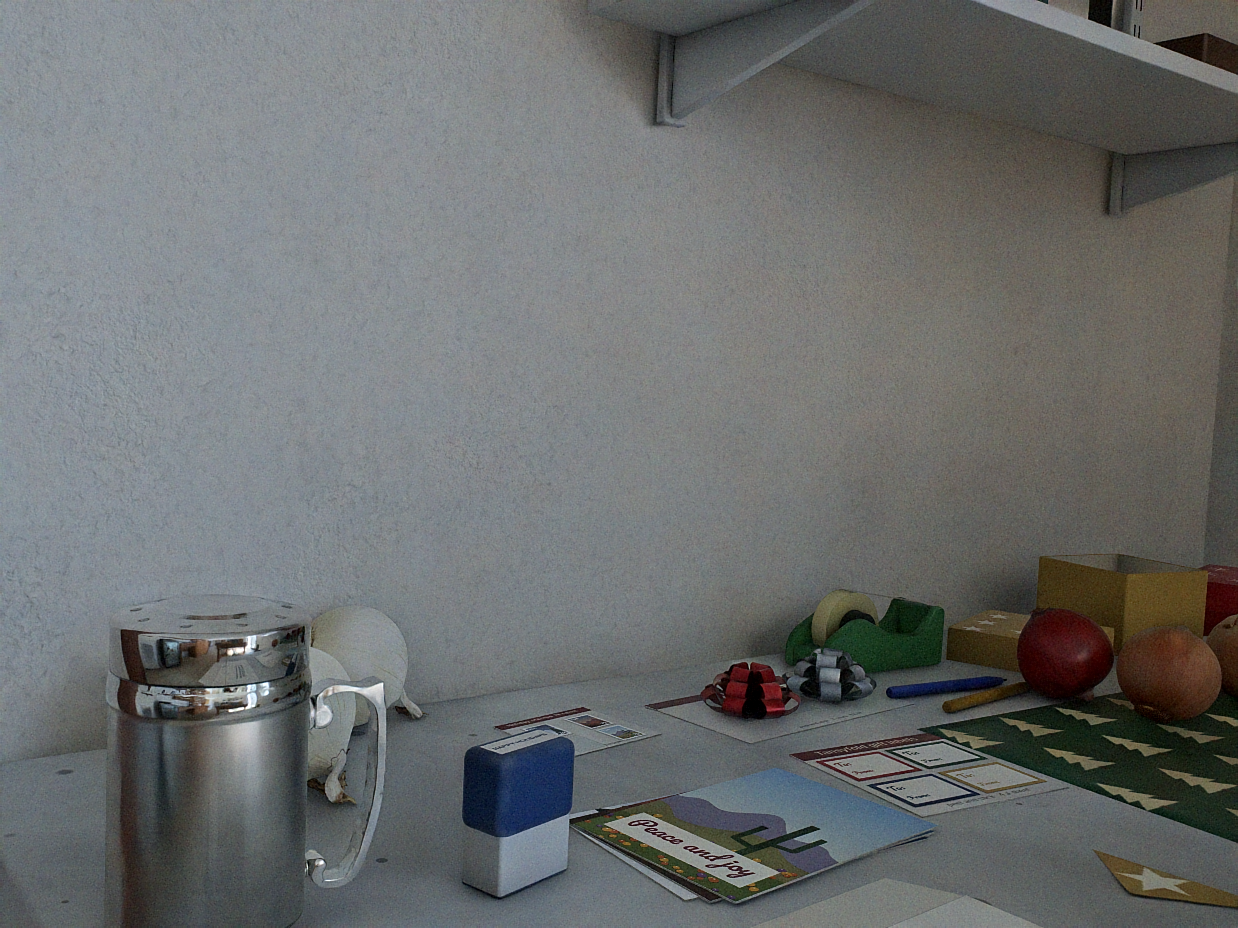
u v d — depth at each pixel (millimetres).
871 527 1275
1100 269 1485
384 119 910
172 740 498
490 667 1007
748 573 1174
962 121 1307
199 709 497
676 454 1107
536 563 1026
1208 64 1107
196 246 835
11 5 755
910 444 1301
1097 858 693
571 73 1005
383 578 941
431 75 930
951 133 1298
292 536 894
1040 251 1410
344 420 911
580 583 1055
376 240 914
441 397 958
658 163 1067
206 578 859
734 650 1172
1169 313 1588
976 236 1338
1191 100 1174
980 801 777
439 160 940
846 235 1215
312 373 893
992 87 1159
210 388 849
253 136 852
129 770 504
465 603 987
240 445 865
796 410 1194
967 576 1379
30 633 793
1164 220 1562
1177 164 1405
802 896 624
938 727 945
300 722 533
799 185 1171
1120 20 1466
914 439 1304
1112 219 1492
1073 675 1013
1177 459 1631
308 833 677
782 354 1176
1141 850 709
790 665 1121
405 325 934
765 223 1149
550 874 631
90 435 804
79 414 799
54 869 615
